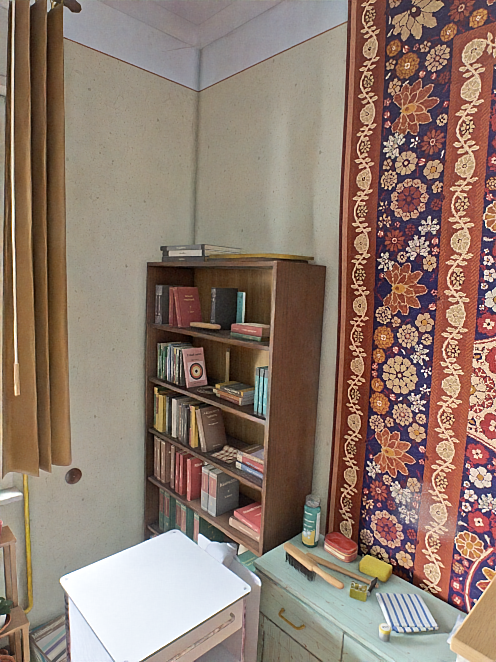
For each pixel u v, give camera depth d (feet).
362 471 5.489
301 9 5.839
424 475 4.853
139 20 6.672
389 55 4.904
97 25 6.235
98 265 6.709
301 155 5.986
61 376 5.699
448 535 4.679
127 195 6.905
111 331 6.994
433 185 4.608
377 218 5.144
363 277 5.336
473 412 4.436
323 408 5.942
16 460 5.593
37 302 5.455
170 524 7.437
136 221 7.071
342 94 5.445
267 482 5.386
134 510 7.699
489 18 4.103
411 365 4.895
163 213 7.406
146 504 7.685
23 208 5.136
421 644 4.008
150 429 7.482
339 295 5.585
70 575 4.413
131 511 7.657
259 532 5.791
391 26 4.860
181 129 7.450
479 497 4.431
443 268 4.578
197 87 7.571
